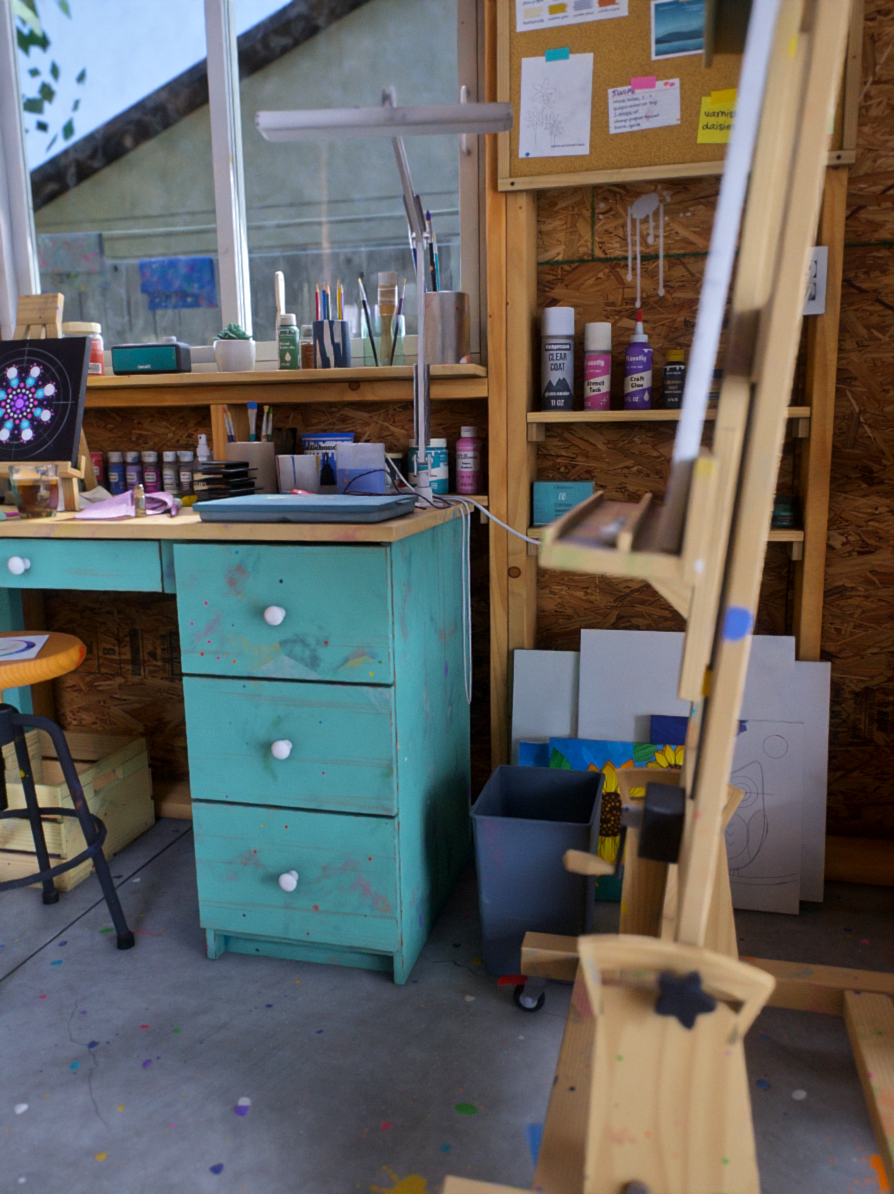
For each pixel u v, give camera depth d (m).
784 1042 1.371
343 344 1.849
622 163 1.696
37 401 1.725
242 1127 1.219
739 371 0.923
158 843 2.075
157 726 2.338
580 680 1.858
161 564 1.502
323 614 1.420
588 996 1.293
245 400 1.972
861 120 1.725
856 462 1.833
